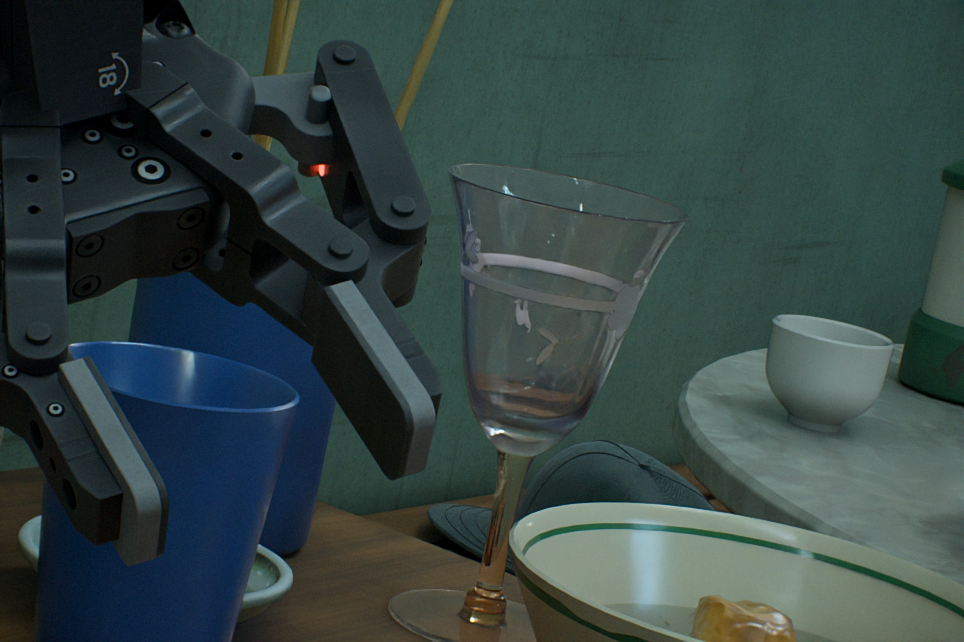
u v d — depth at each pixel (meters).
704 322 2.730
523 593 0.878
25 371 0.545
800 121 2.781
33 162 0.572
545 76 2.392
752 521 0.974
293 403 0.841
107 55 0.580
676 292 2.671
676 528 0.967
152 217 0.579
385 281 0.586
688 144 2.616
